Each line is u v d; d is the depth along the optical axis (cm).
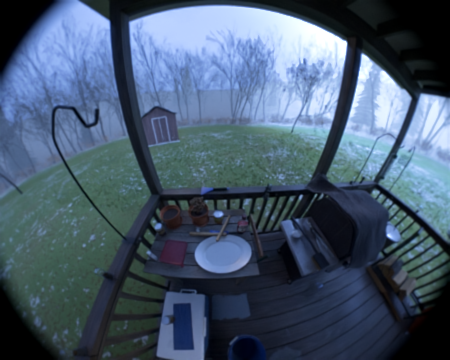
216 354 44.1
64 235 136.1
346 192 63.8
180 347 35.1
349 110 54.3
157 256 66.0
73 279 80.5
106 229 177.6
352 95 47.5
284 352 39.7
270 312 73.0
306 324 55.8
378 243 38.5
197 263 64.6
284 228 71.2
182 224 91.9
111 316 24.6
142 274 123.6
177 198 101.0
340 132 65.2
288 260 102.4
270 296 86.4
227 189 98.4
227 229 87.8
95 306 22.0
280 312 71.3
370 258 37.1
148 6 21.8
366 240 38.9
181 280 96.6
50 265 75.3
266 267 114.4
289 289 89.1
